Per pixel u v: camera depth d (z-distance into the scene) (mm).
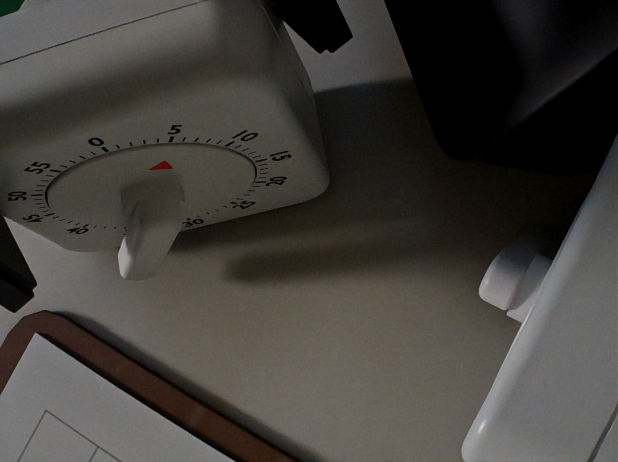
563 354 123
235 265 210
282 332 204
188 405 201
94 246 210
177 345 208
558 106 151
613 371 121
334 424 196
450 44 169
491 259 198
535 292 153
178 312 210
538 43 150
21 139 151
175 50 149
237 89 146
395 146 210
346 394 197
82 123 149
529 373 124
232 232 212
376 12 220
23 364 211
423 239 203
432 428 191
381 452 192
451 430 190
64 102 151
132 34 151
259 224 212
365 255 204
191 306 210
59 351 209
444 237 202
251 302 207
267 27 155
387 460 192
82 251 212
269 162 179
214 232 213
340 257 206
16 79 154
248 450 195
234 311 207
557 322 125
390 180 208
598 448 119
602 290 124
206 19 149
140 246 180
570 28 144
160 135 157
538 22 150
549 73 149
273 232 210
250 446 196
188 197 188
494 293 155
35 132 151
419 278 201
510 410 123
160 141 159
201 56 147
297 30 175
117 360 207
